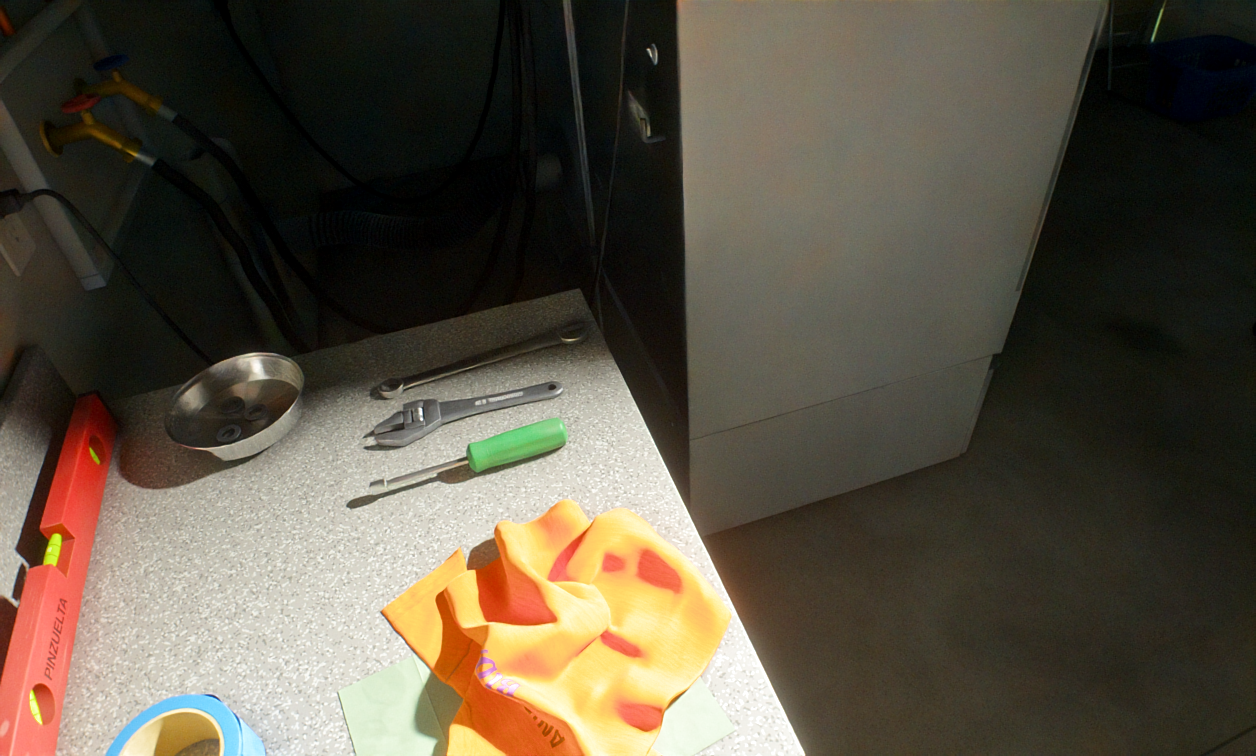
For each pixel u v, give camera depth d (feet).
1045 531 5.592
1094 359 6.976
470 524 2.277
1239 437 6.112
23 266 2.688
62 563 2.136
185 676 1.943
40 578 2.001
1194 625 4.899
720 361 4.555
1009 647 4.927
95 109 3.658
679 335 4.550
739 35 3.295
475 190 7.077
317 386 2.811
